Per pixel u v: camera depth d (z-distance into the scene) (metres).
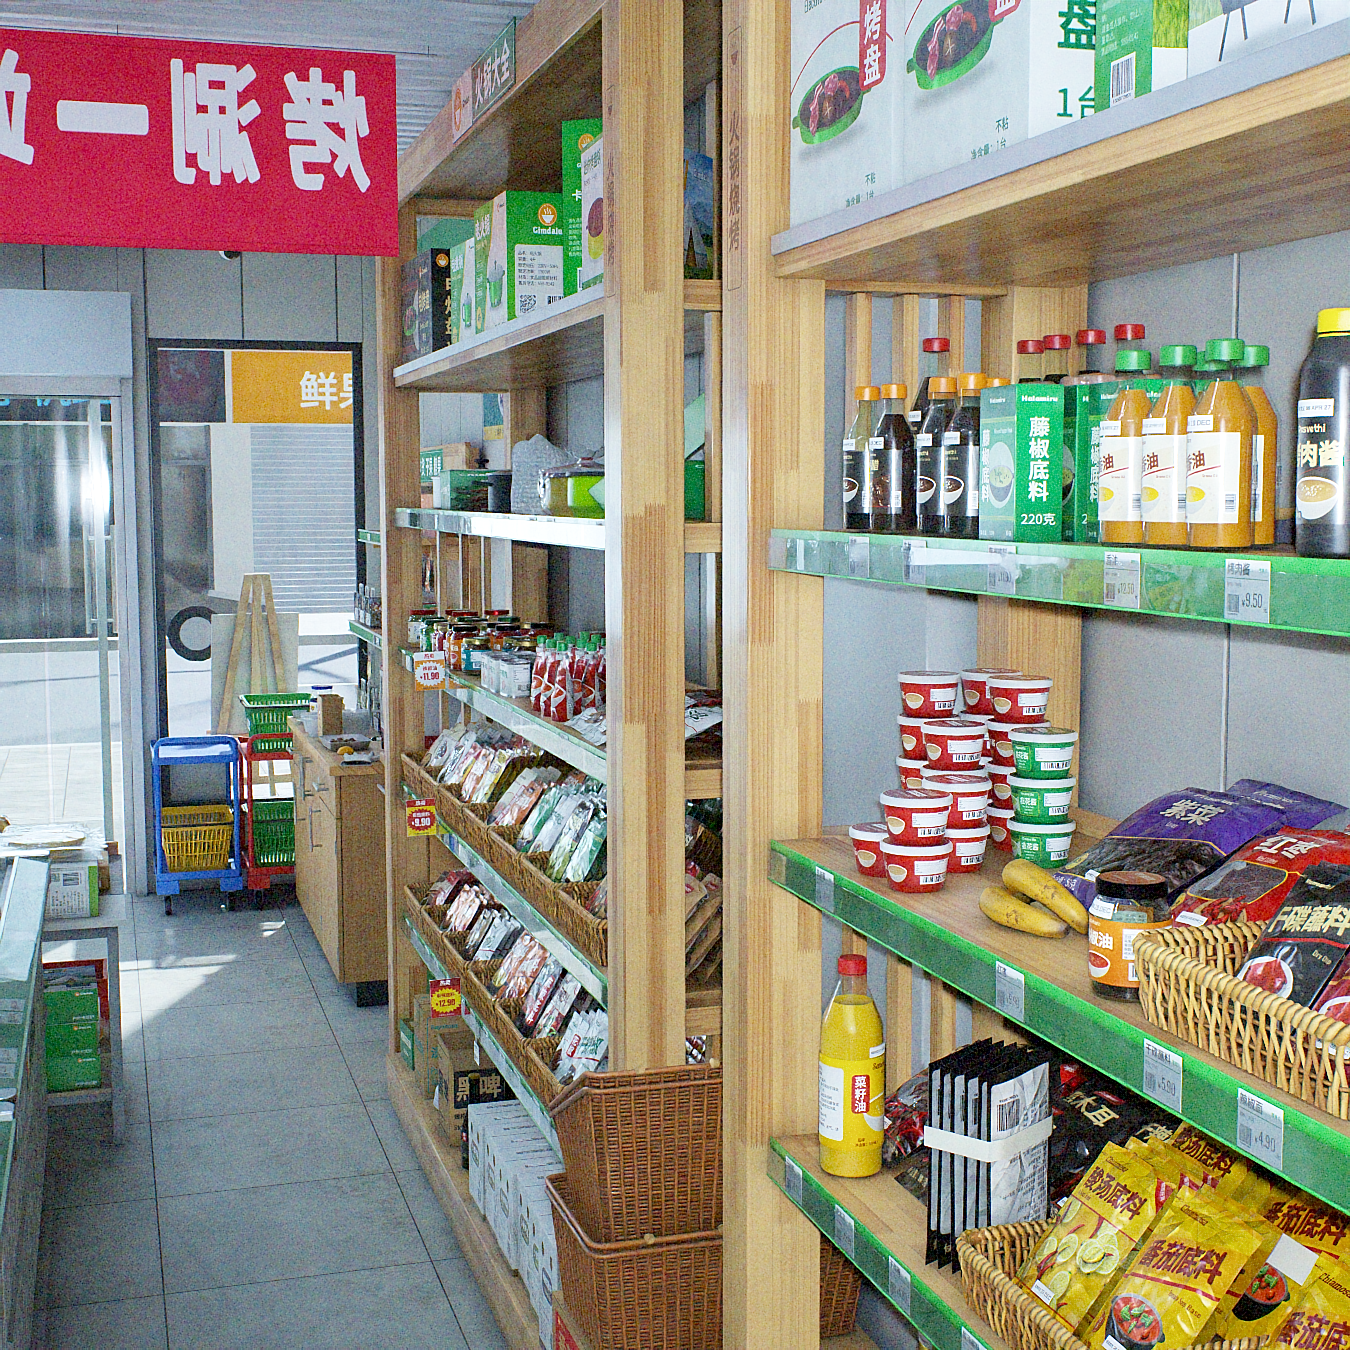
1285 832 1.933
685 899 3.204
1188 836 2.019
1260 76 1.360
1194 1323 1.727
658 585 2.980
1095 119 1.585
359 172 4.517
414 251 5.357
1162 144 1.494
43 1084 4.781
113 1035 5.117
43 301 7.740
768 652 2.401
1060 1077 2.405
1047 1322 1.755
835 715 2.947
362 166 4.518
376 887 6.489
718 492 3.030
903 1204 2.230
